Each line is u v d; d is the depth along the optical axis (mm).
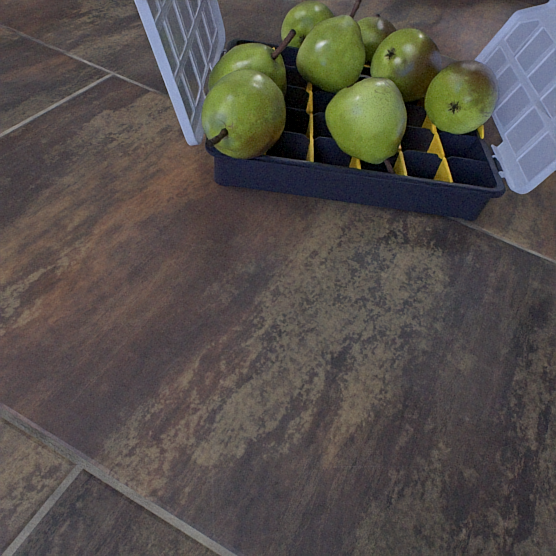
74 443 324
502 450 364
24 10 698
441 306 448
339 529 313
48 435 325
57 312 386
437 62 551
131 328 386
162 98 603
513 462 359
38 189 471
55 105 562
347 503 324
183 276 427
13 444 318
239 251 456
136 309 398
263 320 409
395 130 463
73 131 536
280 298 427
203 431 341
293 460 337
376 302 440
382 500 328
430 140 569
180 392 357
